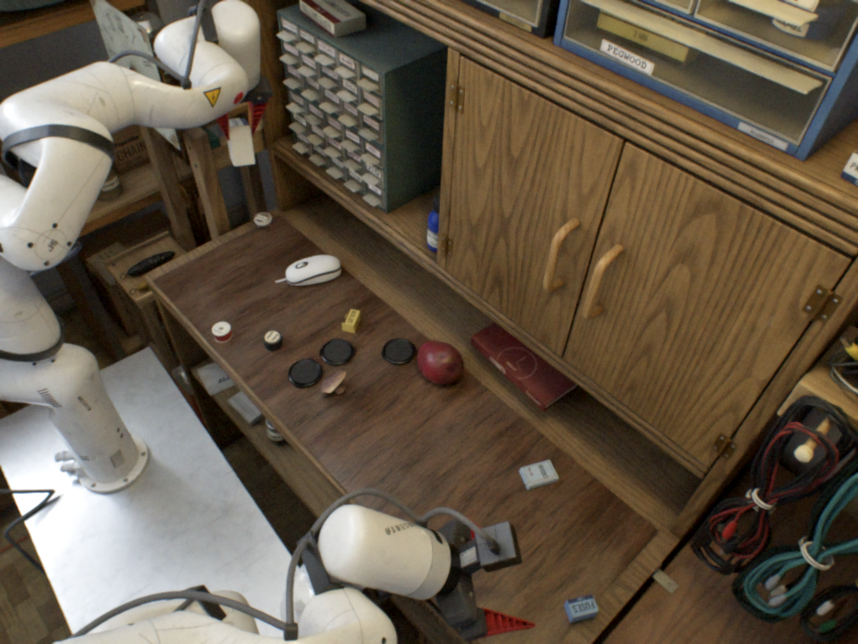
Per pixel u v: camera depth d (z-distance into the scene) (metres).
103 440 1.103
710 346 0.783
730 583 0.998
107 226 2.151
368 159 1.187
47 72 1.764
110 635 0.546
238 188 2.435
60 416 1.021
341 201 1.285
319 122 1.263
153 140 1.506
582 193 0.812
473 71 0.845
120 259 1.725
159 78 1.156
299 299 1.338
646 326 0.845
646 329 0.848
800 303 0.667
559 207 0.853
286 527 1.733
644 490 1.076
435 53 1.079
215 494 1.183
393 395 1.187
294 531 1.726
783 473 1.124
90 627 0.580
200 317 1.300
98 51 1.823
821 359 0.718
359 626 0.602
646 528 1.031
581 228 0.843
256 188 1.797
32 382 0.973
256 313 1.310
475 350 1.262
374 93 1.073
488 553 0.718
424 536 0.714
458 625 0.740
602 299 0.880
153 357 1.384
